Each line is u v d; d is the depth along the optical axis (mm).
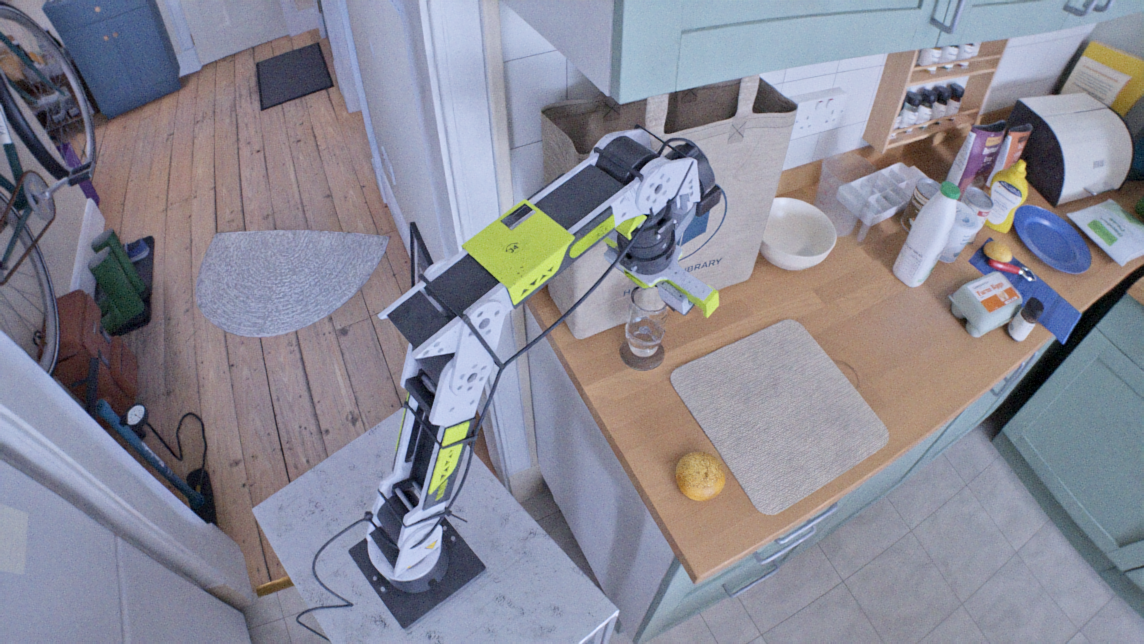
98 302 2265
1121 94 1436
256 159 2969
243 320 2264
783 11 560
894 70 1146
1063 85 1619
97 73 3148
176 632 1084
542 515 1796
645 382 1009
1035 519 1689
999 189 1198
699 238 998
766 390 993
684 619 1412
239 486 1826
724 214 975
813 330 1075
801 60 611
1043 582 1549
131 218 2717
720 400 982
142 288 2323
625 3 477
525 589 788
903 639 1493
